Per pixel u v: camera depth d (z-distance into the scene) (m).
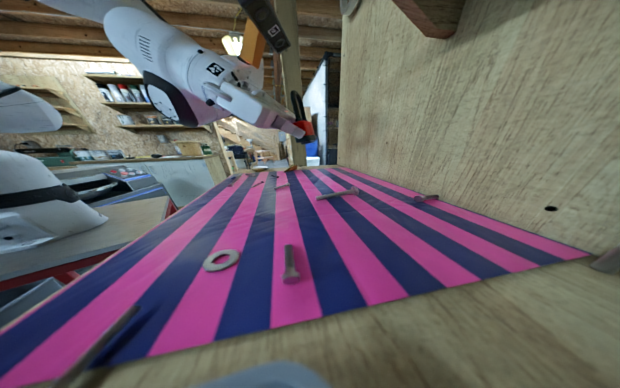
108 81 1.603
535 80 0.151
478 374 0.070
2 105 0.272
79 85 1.638
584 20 0.124
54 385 0.065
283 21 1.082
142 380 0.071
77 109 1.718
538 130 0.154
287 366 0.051
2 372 0.073
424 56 0.252
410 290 0.107
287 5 1.047
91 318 0.095
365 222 0.198
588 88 0.127
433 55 0.239
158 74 0.238
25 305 0.669
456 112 0.220
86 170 1.081
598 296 0.102
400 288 0.109
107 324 0.092
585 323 0.087
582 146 0.133
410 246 0.151
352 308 0.097
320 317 0.094
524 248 0.144
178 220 0.218
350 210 0.234
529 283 0.112
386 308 0.098
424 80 0.258
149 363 0.076
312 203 0.265
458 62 0.209
